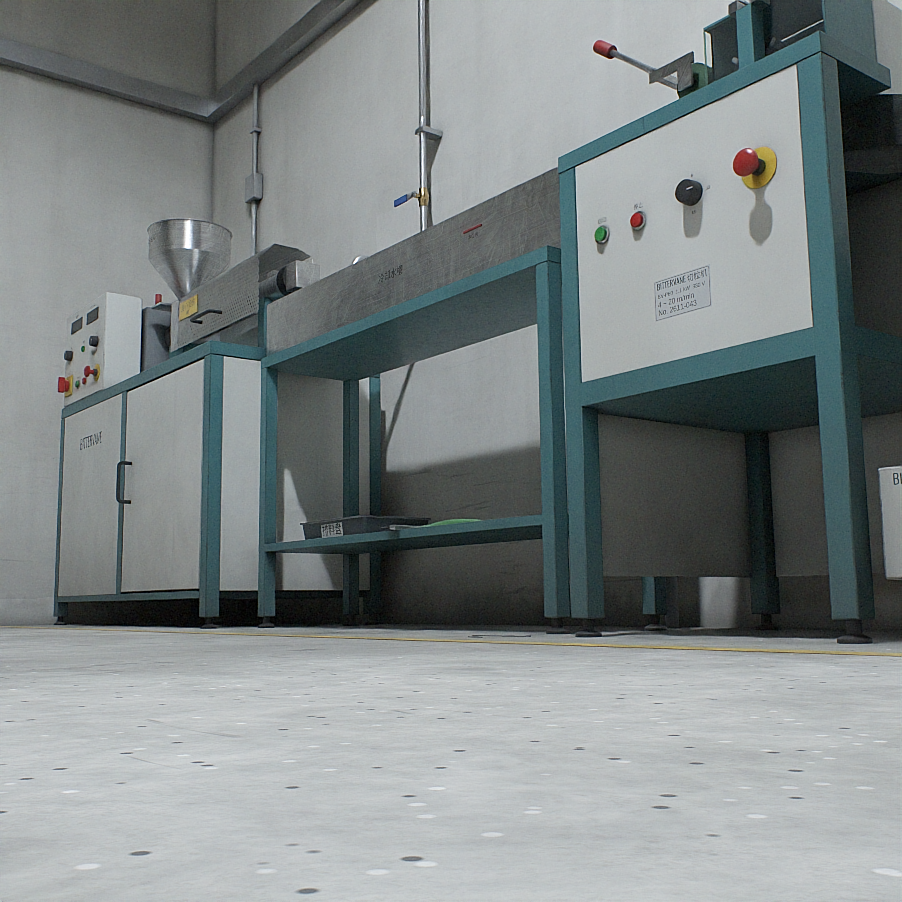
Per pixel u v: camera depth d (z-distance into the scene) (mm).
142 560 3165
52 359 4005
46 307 4014
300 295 2853
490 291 2214
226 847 250
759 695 634
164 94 4366
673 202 1648
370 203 3495
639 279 1692
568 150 2750
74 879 223
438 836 259
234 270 3209
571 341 1802
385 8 3515
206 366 2913
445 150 3183
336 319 2695
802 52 1479
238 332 3553
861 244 1951
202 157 4495
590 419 1780
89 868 232
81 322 3770
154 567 3090
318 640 1742
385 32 3503
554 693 665
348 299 2656
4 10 4053
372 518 2558
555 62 2817
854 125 1610
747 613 2204
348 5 3658
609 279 1745
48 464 3948
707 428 2015
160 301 3639
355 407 3051
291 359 2802
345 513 3010
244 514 2905
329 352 2730
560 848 245
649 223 1684
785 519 2033
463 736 455
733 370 1530
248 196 4131
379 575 3148
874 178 1900
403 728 487
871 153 1612
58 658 1220
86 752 419
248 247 4186
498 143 2983
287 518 2985
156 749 425
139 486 3229
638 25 2585
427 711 563
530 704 595
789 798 303
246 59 4335
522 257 2075
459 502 2997
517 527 2035
